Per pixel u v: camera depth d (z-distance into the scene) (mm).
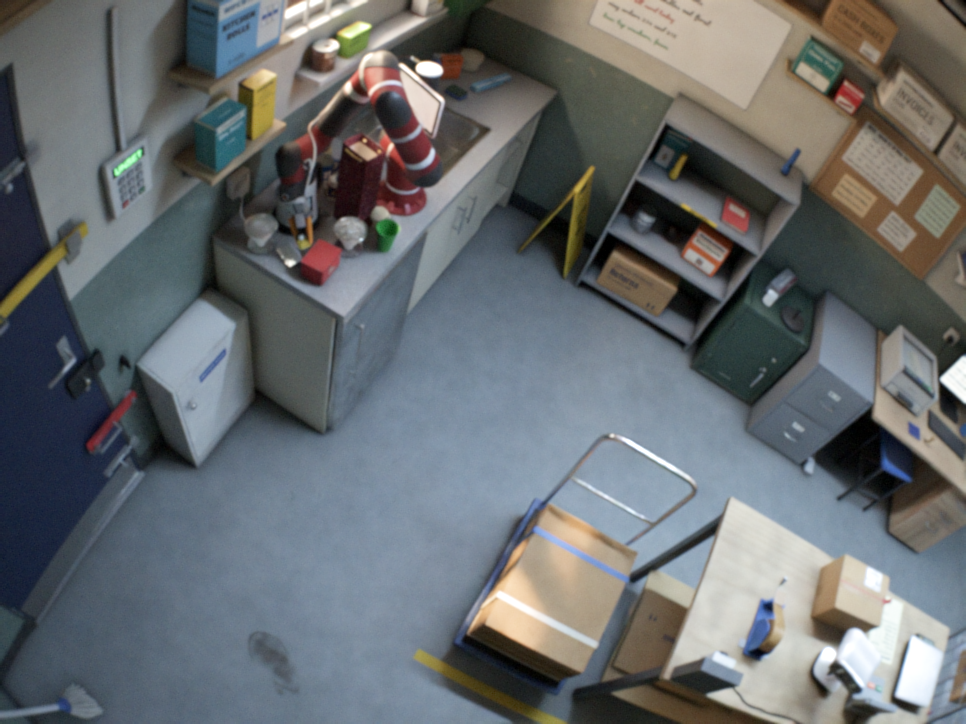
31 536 1791
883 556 3161
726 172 3062
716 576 1948
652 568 2606
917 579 3117
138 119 1445
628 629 2431
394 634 2434
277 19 1504
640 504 3022
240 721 2054
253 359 2684
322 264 2109
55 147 1191
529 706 2370
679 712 2252
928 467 3114
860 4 1818
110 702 1903
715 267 3223
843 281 3090
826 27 2006
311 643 2327
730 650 1804
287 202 2023
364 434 2899
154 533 2390
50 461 1782
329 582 2491
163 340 2170
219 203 2099
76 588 2133
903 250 2719
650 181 2978
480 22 3109
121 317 1874
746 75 2615
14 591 1743
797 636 1869
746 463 3301
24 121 1031
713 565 1969
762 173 2654
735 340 3264
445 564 2655
